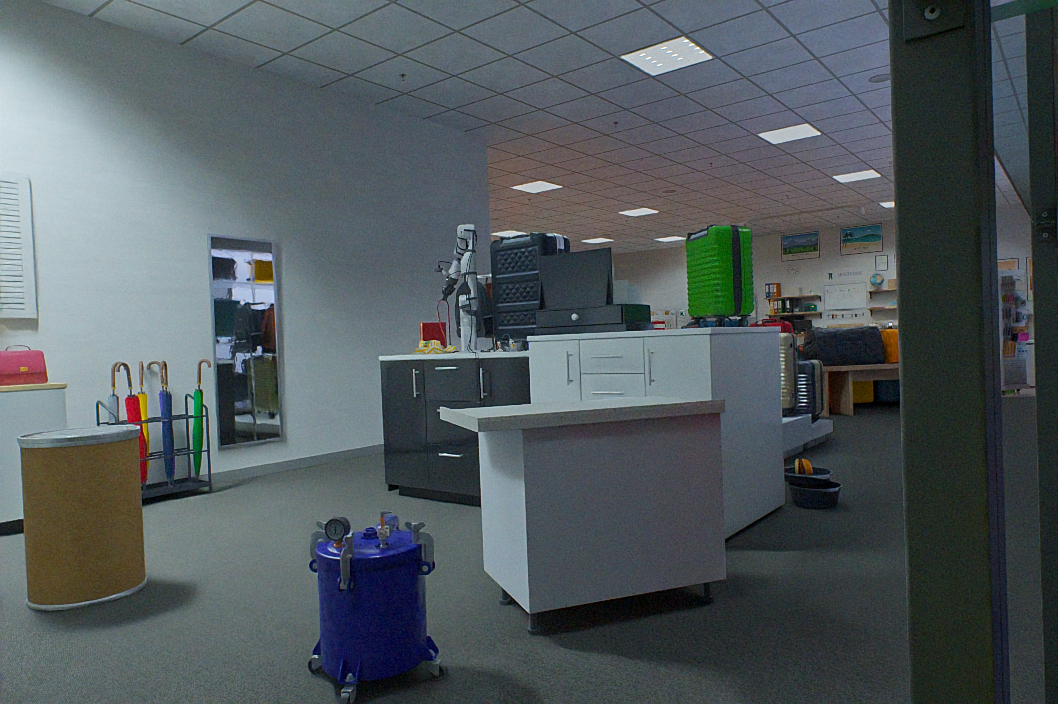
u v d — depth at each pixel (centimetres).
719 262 363.8
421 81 609.4
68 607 273.1
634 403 260.7
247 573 309.1
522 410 250.5
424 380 435.2
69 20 462.7
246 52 537.5
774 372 377.1
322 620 198.1
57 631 251.3
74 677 214.1
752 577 278.4
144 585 297.3
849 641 217.6
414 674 206.9
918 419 38.6
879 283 1469.3
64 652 232.9
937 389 38.0
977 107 36.7
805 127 793.8
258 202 565.4
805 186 1108.0
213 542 363.0
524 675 203.5
